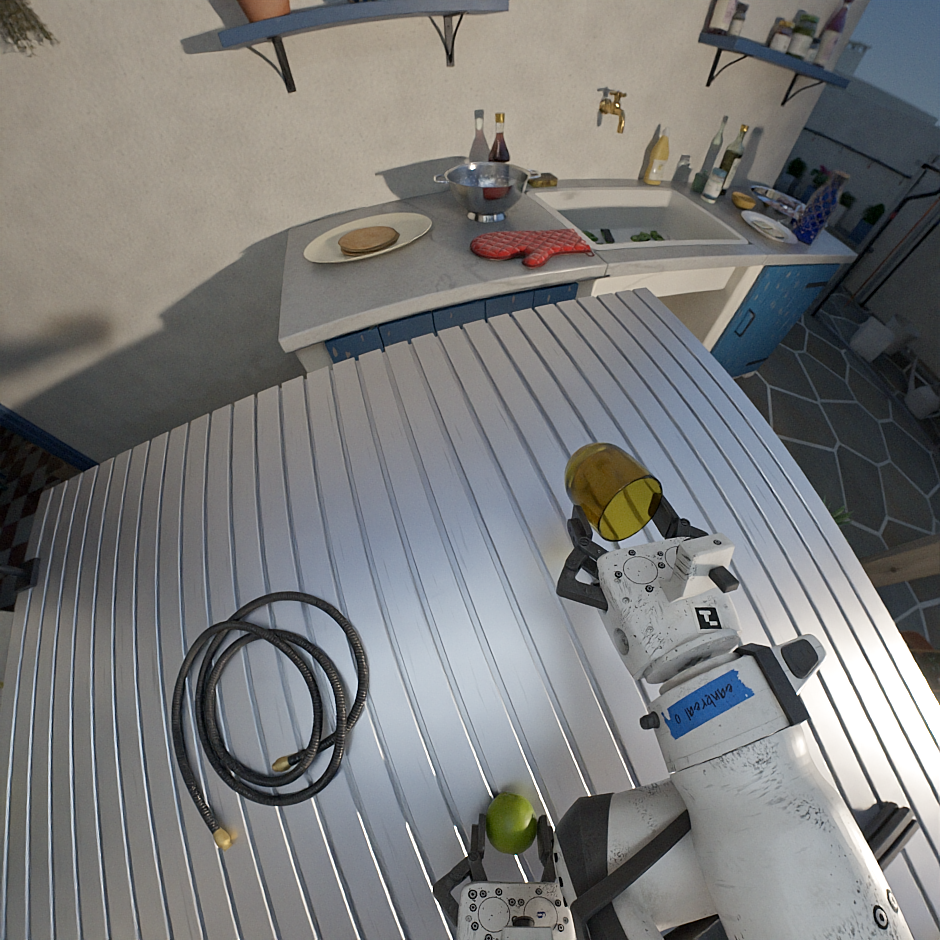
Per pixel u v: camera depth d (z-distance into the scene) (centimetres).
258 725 34.6
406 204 95.1
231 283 99.6
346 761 33.6
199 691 34.7
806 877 7.6
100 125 47.3
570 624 40.9
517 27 60.6
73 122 43.9
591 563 29.5
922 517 124.6
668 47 68.3
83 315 80.6
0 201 46.3
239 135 64.5
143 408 122.8
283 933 21.9
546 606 41.6
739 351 136.2
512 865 26.7
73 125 44.3
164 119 53.3
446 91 72.4
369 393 58.4
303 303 70.7
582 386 58.0
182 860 24.7
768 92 81.7
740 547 43.6
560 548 45.1
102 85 41.7
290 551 45.5
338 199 91.1
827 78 66.0
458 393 57.7
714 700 15.0
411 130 79.8
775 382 171.4
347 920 23.2
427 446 53.0
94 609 40.1
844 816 8.8
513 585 43.0
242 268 97.1
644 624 21.2
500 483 49.8
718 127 93.8
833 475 140.6
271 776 31.7
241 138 65.3
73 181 52.8
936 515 124.3
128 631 38.7
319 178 83.3
